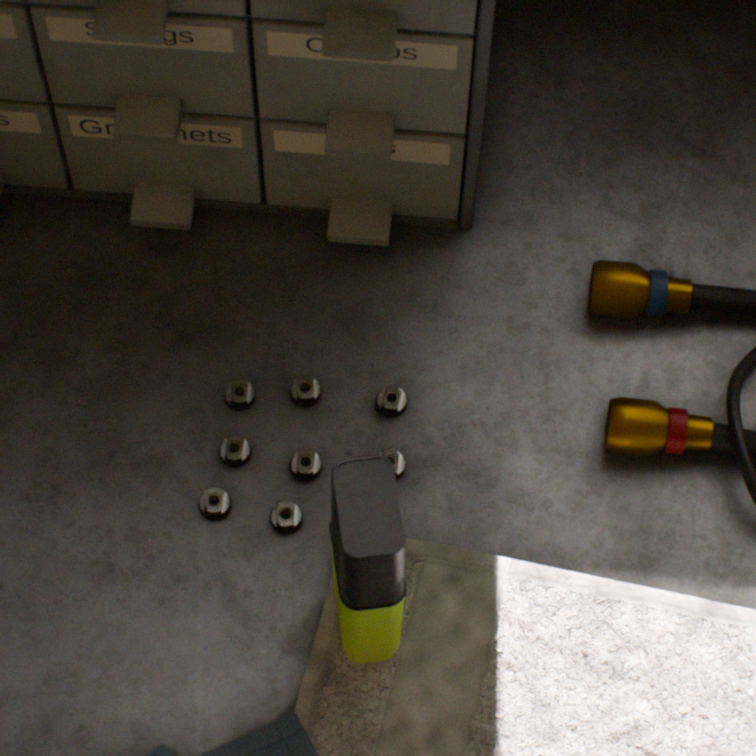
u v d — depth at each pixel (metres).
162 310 0.830
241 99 0.773
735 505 0.790
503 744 0.738
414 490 0.792
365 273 0.840
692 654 0.755
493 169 0.866
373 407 0.810
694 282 0.839
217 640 0.761
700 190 0.862
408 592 0.767
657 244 0.848
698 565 0.778
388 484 0.654
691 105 0.884
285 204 0.845
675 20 0.907
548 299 0.835
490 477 0.795
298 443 0.802
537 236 0.850
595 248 0.847
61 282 0.837
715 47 0.900
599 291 0.813
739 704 0.746
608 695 0.747
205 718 0.746
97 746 0.740
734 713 0.744
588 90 0.887
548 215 0.855
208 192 0.841
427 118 0.773
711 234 0.851
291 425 0.805
